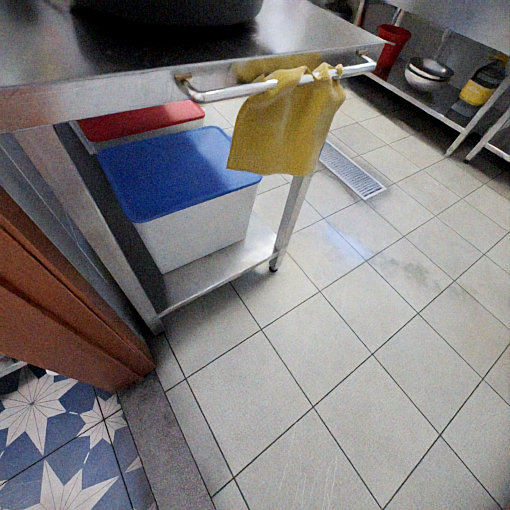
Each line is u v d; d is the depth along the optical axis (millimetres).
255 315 995
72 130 1210
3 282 298
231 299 1019
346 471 762
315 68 410
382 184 1562
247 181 724
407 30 2031
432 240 1349
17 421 730
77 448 714
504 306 1171
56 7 348
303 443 787
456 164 1800
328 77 370
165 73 294
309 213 1343
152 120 828
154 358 866
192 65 306
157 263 788
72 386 793
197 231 767
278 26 424
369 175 1593
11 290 306
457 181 1684
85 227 416
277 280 1095
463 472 798
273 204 1346
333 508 713
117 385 760
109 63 280
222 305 1001
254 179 733
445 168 1753
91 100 273
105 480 686
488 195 1641
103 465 702
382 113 2091
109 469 699
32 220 336
